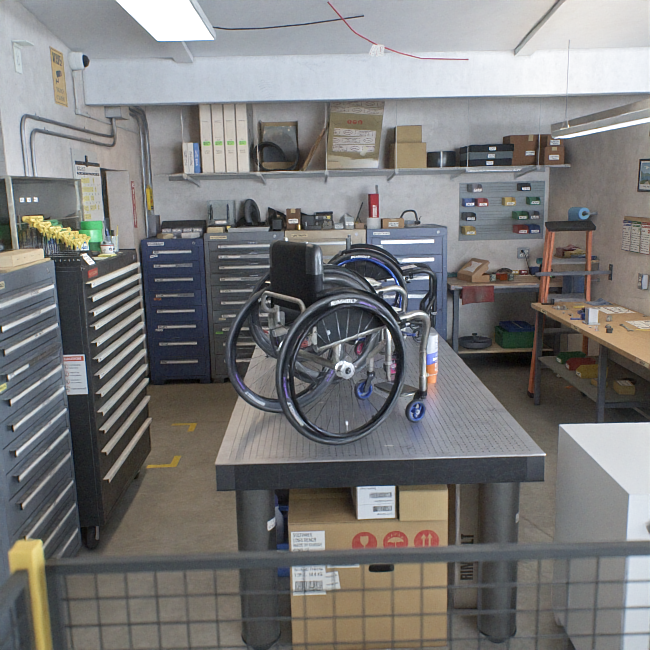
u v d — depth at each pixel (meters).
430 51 4.993
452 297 7.314
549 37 4.762
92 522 3.553
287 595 3.173
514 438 2.726
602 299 5.621
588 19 4.440
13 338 2.817
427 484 2.575
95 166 5.184
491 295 6.498
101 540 3.719
